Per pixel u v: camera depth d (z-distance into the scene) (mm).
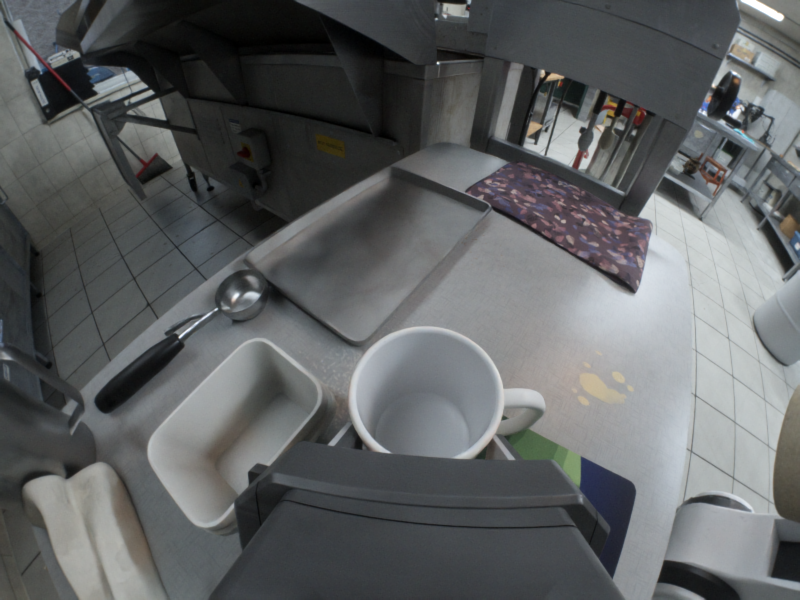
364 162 710
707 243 1906
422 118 538
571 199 480
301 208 1041
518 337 296
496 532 59
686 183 2100
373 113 554
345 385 252
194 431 176
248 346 198
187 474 159
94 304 1093
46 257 1280
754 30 1967
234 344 265
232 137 1003
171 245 1386
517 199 455
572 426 239
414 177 454
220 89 838
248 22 482
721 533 224
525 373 271
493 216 426
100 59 803
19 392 118
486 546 54
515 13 392
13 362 551
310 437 175
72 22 430
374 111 552
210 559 151
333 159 766
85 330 997
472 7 490
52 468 123
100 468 155
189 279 1242
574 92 3848
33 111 881
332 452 88
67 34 456
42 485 106
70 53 891
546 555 50
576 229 420
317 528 56
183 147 1413
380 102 550
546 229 405
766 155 2793
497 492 72
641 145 609
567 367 277
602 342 299
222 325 277
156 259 1313
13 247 908
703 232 2019
